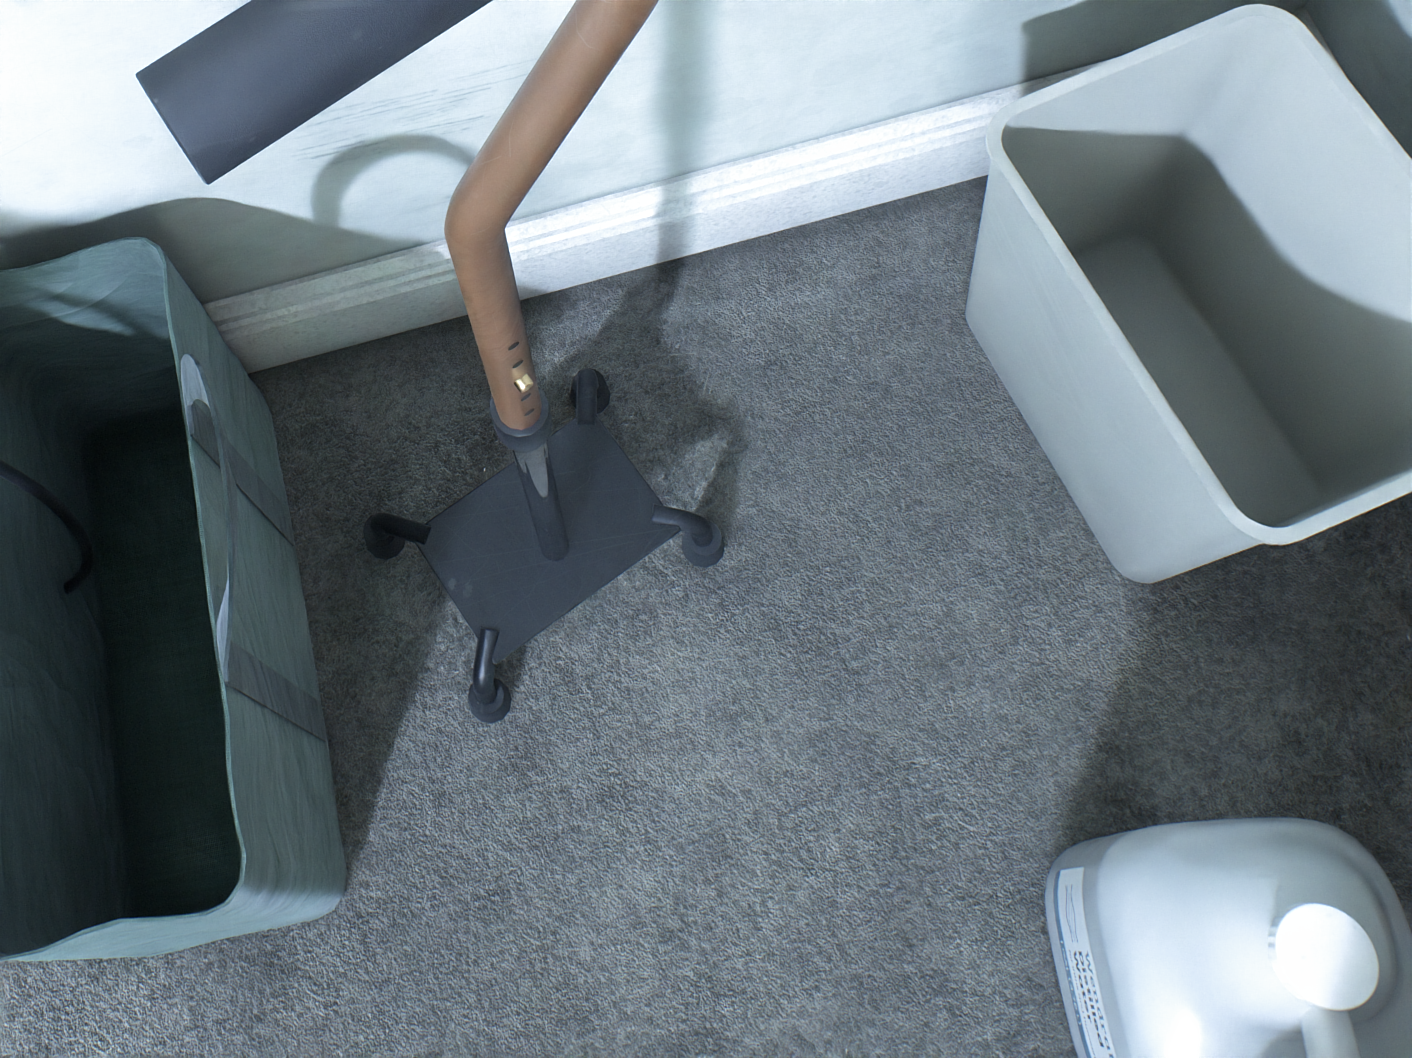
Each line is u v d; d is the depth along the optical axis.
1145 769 1.059
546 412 0.807
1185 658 1.085
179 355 0.945
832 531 1.155
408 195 1.090
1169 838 0.885
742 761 1.096
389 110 0.981
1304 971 0.787
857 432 1.184
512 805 1.104
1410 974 0.841
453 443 1.224
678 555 1.163
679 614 1.144
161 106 0.419
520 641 1.077
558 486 1.120
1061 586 1.116
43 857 0.959
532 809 1.101
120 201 1.005
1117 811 1.050
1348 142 0.960
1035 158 1.039
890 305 1.223
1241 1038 0.835
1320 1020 0.793
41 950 0.807
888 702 1.099
